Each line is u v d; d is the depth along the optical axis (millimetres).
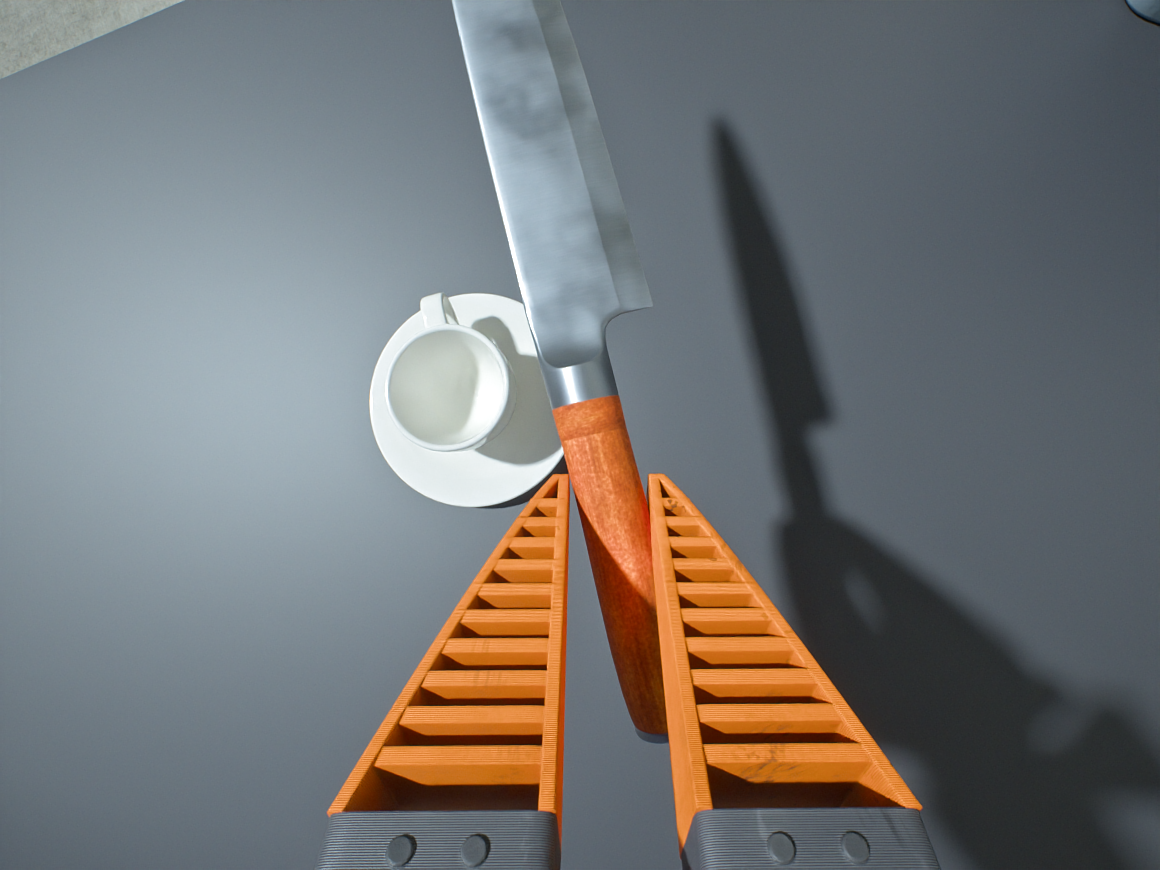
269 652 351
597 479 172
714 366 340
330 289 366
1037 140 333
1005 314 327
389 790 118
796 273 340
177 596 359
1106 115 331
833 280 338
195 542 361
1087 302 324
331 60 379
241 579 356
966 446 324
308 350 364
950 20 344
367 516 352
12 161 395
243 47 386
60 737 359
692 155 352
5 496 376
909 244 335
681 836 119
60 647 364
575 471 176
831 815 103
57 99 396
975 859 307
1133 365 319
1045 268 327
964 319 329
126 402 373
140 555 364
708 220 347
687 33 358
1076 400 320
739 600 146
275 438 362
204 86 386
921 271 334
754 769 113
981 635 315
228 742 349
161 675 356
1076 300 325
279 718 347
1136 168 327
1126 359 320
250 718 349
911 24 346
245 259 373
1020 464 320
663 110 356
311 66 380
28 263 388
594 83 361
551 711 118
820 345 336
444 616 343
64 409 377
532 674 126
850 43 348
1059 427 320
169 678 356
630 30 362
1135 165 327
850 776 115
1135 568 311
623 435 177
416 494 351
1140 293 322
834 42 349
